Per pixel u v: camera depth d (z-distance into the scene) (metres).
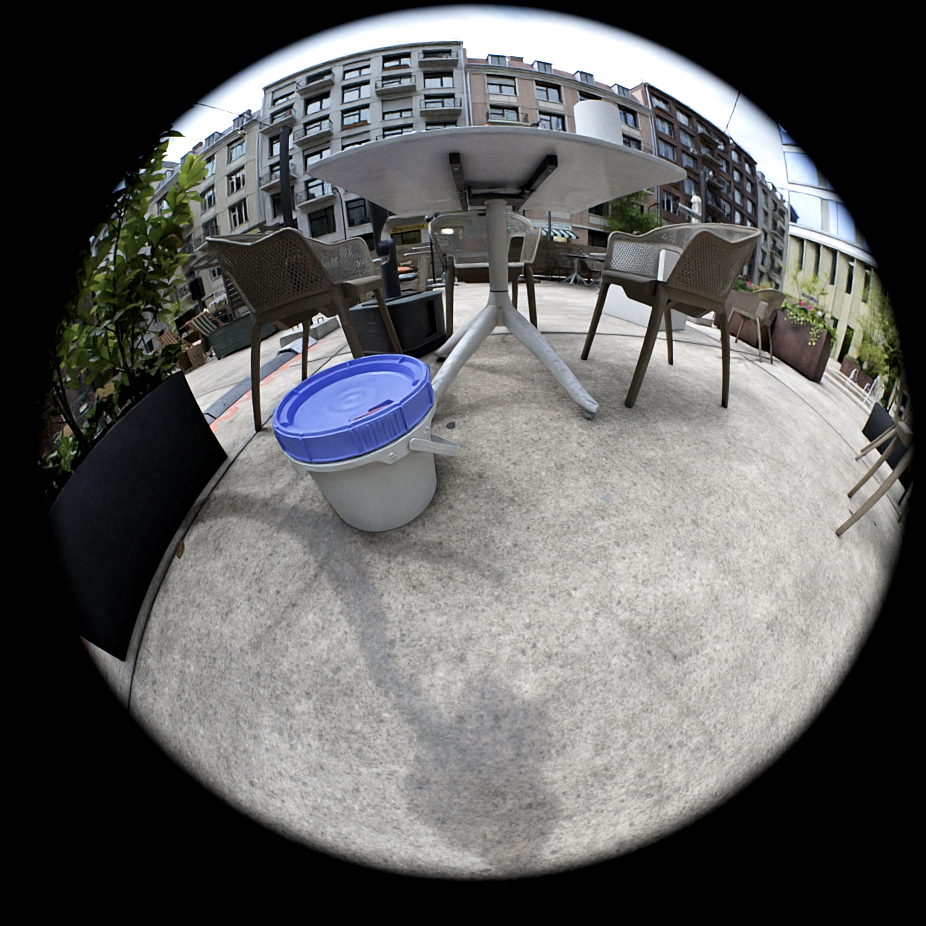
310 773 0.108
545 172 0.362
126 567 0.199
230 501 0.548
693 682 0.195
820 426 0.657
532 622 0.345
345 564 0.434
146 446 0.348
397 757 0.168
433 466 0.546
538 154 0.308
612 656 0.277
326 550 0.456
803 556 0.259
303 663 0.269
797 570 0.244
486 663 0.298
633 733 0.164
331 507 0.546
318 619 0.340
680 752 0.103
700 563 0.363
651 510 0.487
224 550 0.420
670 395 0.889
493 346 1.342
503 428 0.753
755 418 0.743
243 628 0.289
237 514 0.513
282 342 1.952
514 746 0.187
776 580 0.260
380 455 0.360
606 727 0.186
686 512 0.465
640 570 0.386
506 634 0.334
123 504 0.241
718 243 0.393
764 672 0.133
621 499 0.522
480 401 0.880
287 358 1.602
